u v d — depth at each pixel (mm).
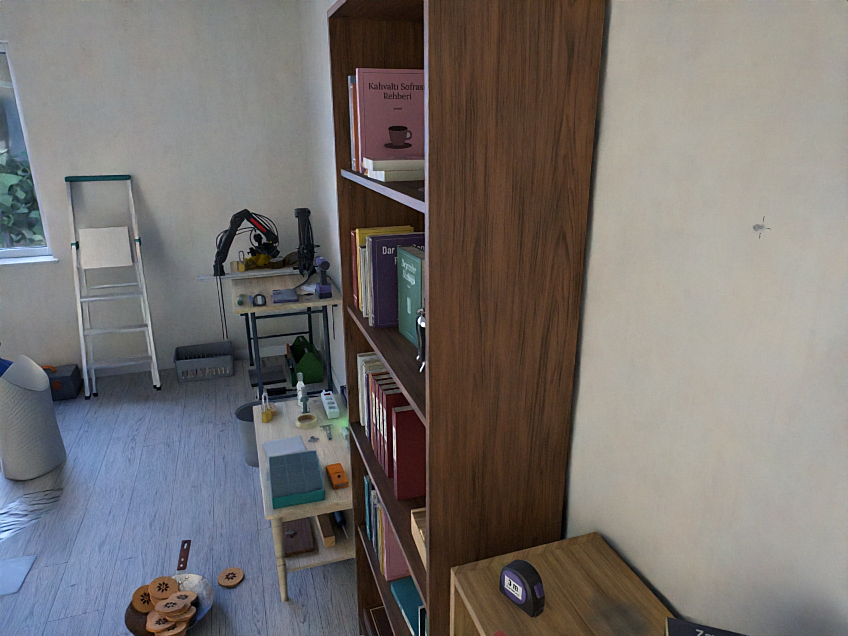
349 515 2524
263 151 4139
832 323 603
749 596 746
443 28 807
